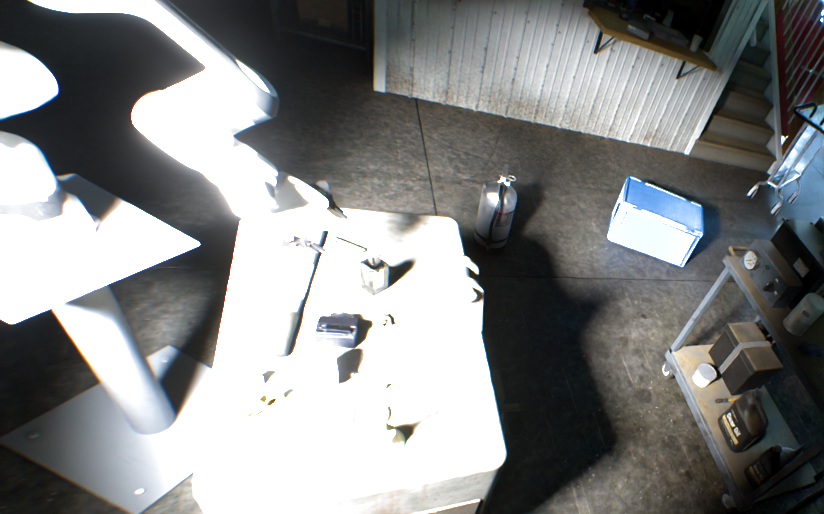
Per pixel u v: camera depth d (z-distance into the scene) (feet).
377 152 9.383
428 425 3.441
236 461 2.829
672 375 8.252
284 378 3.256
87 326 3.741
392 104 10.712
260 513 2.732
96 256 3.355
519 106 12.394
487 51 11.104
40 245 3.154
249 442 2.921
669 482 7.029
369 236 4.403
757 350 7.660
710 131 16.160
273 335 3.424
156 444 4.842
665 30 12.661
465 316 3.988
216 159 2.596
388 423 3.052
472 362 3.944
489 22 10.609
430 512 3.572
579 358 7.930
